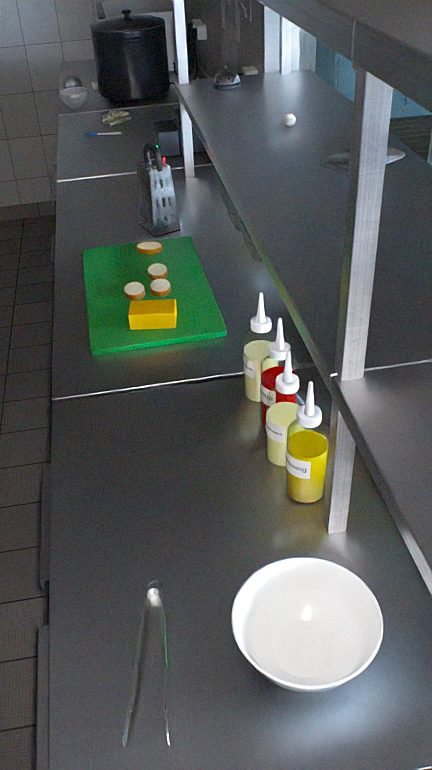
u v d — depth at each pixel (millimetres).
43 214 4328
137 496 1149
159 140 2416
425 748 801
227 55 2765
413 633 924
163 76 3062
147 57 2961
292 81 2077
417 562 680
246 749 811
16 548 2220
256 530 1080
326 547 1047
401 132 5332
